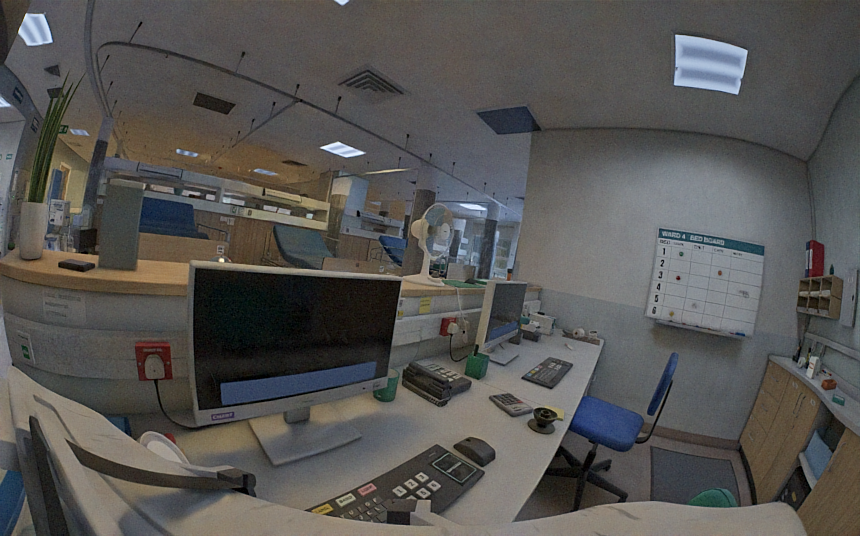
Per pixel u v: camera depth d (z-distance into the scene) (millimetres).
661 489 1090
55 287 248
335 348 643
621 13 971
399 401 875
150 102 2455
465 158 4079
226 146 4687
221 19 1312
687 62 1049
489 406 920
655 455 1478
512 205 6750
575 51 1432
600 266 2276
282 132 3836
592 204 2347
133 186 459
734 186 1506
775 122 870
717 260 1613
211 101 2686
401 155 4420
